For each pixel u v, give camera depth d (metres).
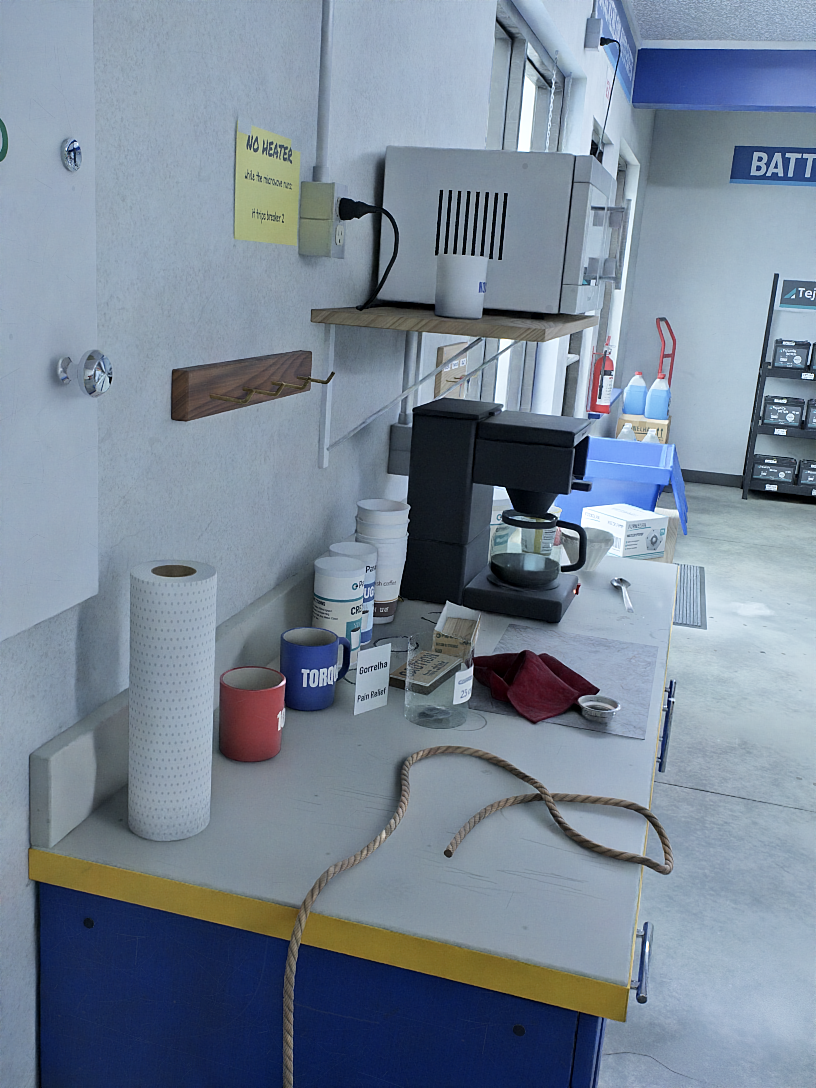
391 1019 1.020
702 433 8.310
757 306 7.999
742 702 4.003
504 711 1.492
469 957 0.974
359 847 1.122
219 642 1.415
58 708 1.103
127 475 1.174
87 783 1.132
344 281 1.777
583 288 1.862
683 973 2.409
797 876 2.843
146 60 1.103
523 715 1.475
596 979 0.946
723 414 8.236
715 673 4.283
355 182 1.765
